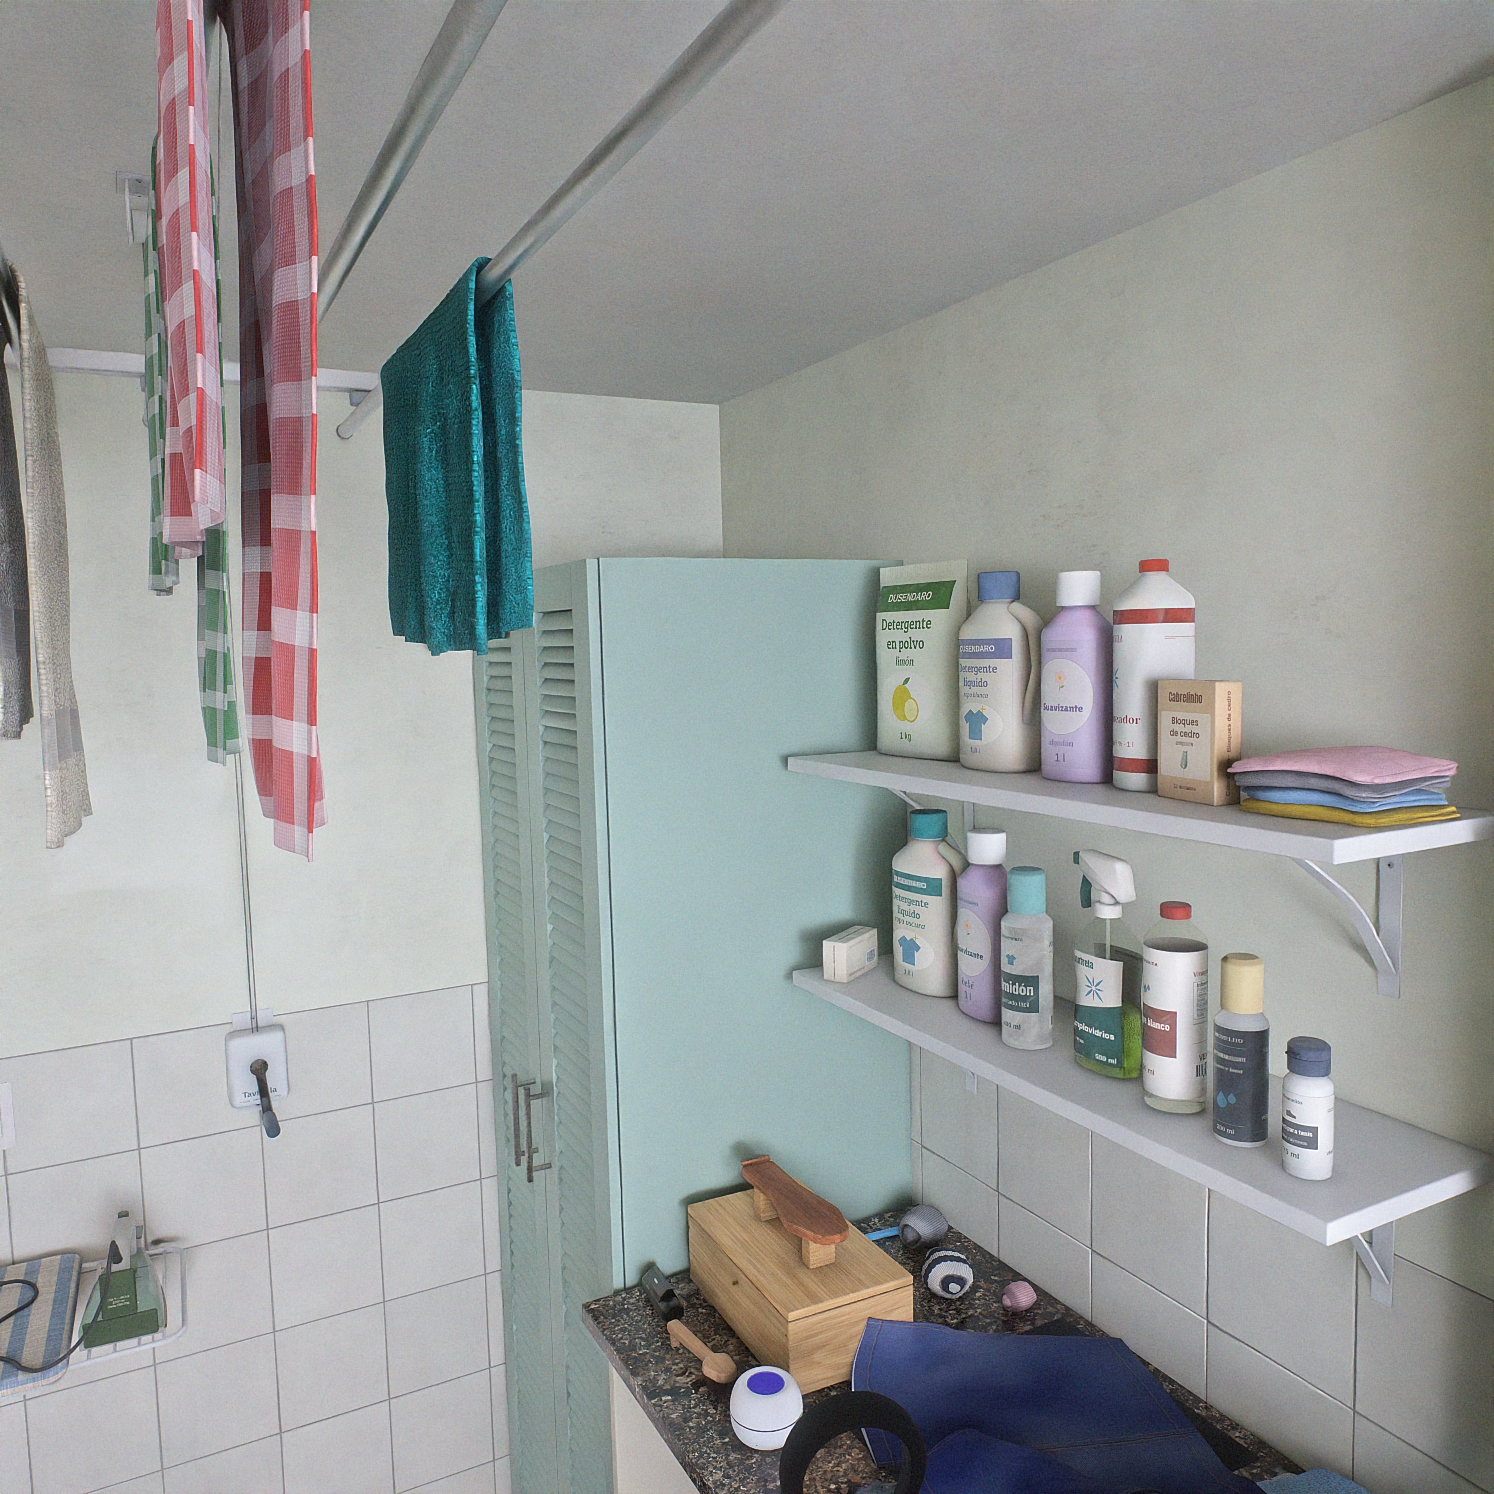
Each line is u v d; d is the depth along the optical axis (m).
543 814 1.978
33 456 0.861
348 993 2.255
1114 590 1.558
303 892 2.205
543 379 2.250
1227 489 1.389
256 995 2.178
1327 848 1.009
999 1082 1.422
